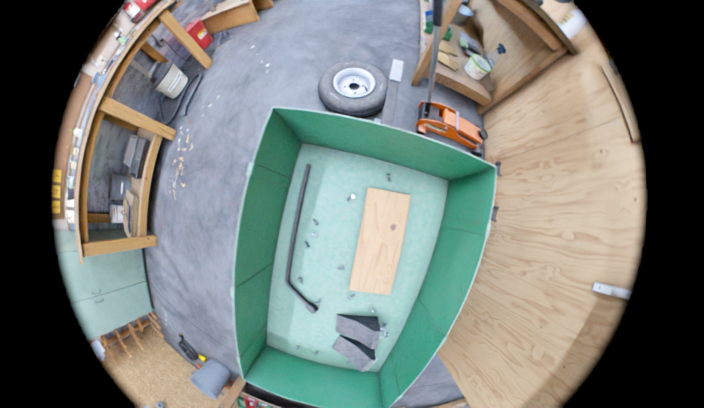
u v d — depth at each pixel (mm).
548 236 327
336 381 425
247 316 374
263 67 887
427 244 527
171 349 692
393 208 518
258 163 337
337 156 549
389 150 436
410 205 535
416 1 958
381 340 516
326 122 357
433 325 353
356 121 322
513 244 509
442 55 676
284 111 334
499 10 354
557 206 304
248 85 879
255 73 885
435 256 498
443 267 430
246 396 561
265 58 893
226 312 797
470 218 369
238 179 844
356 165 546
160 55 516
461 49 713
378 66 883
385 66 883
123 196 558
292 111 329
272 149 380
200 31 691
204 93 883
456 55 691
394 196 519
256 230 391
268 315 535
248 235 356
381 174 542
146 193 699
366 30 907
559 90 220
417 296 518
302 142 553
